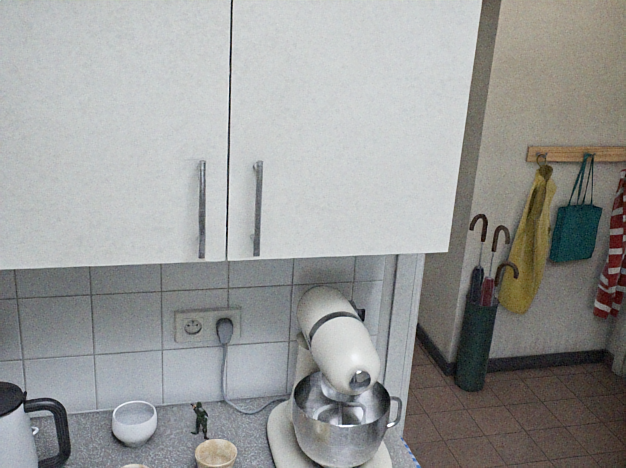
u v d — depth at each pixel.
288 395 1.768
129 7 1.067
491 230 3.371
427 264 3.812
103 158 1.136
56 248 1.168
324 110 1.200
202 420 1.572
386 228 1.308
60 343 1.576
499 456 3.030
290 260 1.646
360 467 1.479
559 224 3.388
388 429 1.665
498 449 3.075
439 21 1.195
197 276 1.602
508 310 3.563
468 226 3.331
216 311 1.634
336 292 1.545
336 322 1.411
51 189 1.132
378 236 1.310
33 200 1.131
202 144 1.168
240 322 1.664
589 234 3.415
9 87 1.064
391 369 1.822
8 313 1.522
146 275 1.570
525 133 3.233
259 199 1.179
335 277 1.691
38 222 1.145
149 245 1.206
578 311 3.679
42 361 1.580
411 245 1.334
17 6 1.029
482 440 3.126
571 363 3.780
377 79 1.204
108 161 1.139
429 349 3.793
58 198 1.140
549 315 3.640
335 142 1.225
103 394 1.646
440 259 3.647
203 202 1.157
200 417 1.571
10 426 1.295
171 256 1.223
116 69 1.093
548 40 3.100
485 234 3.236
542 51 3.111
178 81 1.123
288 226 1.258
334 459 1.391
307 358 1.558
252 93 1.159
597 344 3.791
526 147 3.260
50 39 1.055
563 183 3.379
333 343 1.365
